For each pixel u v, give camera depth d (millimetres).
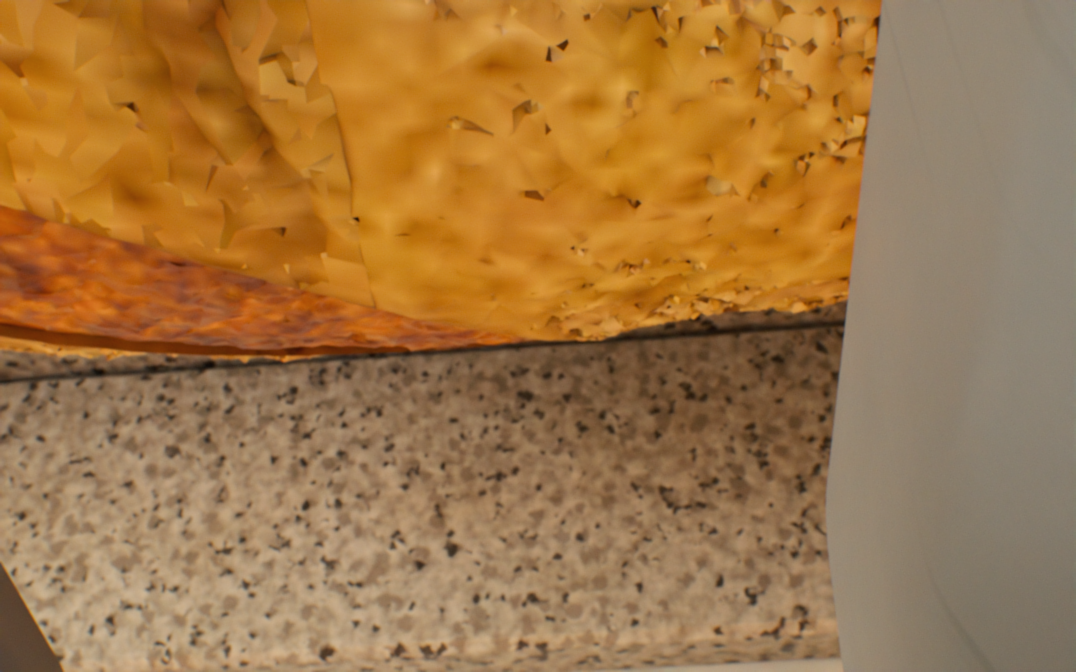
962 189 64
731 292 156
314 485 316
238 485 317
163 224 134
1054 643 64
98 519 315
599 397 321
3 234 137
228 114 123
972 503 67
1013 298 58
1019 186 55
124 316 154
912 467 78
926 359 73
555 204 134
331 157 126
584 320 161
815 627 292
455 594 300
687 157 129
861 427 93
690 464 311
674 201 135
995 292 60
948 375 68
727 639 294
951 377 67
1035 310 57
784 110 125
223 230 135
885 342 84
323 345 175
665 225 139
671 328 328
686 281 152
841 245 146
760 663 309
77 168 127
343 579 304
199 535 312
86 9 112
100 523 315
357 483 315
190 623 302
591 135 125
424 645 296
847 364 98
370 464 317
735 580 297
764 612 293
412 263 142
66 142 125
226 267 140
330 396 327
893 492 83
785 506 305
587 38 116
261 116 123
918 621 78
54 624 304
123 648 300
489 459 315
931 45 68
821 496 305
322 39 115
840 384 101
